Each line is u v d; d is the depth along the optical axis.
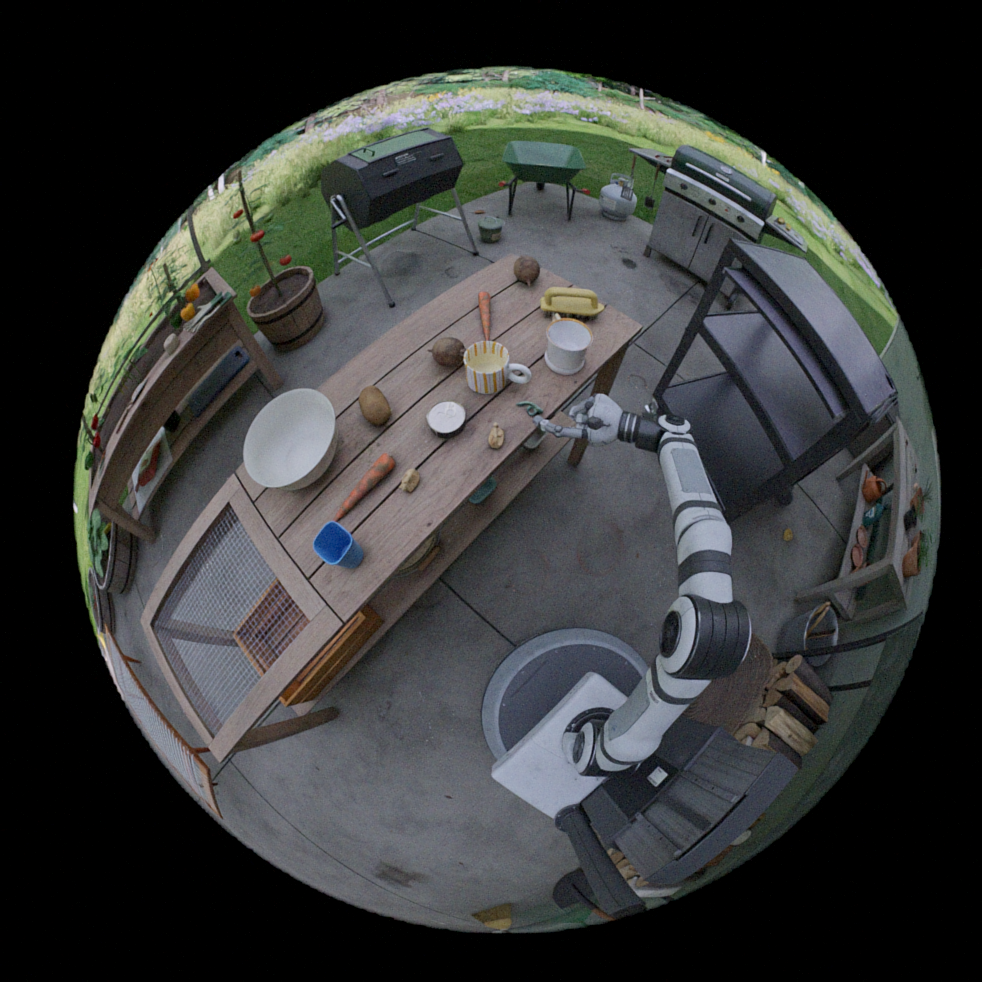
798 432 1.008
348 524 0.719
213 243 2.567
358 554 0.660
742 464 1.490
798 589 1.489
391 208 1.519
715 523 0.450
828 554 1.549
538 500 1.619
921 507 0.673
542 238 2.291
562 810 0.627
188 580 0.672
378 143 1.173
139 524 1.330
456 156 1.425
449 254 2.198
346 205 1.406
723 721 1.178
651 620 1.455
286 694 0.953
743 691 1.227
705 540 0.443
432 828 1.118
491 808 1.171
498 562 1.528
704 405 1.587
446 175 1.517
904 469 0.902
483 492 1.364
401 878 0.957
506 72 5.845
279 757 1.176
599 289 2.095
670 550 1.555
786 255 0.838
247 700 0.579
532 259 0.903
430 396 0.820
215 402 1.574
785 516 1.619
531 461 1.413
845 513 1.635
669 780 0.484
